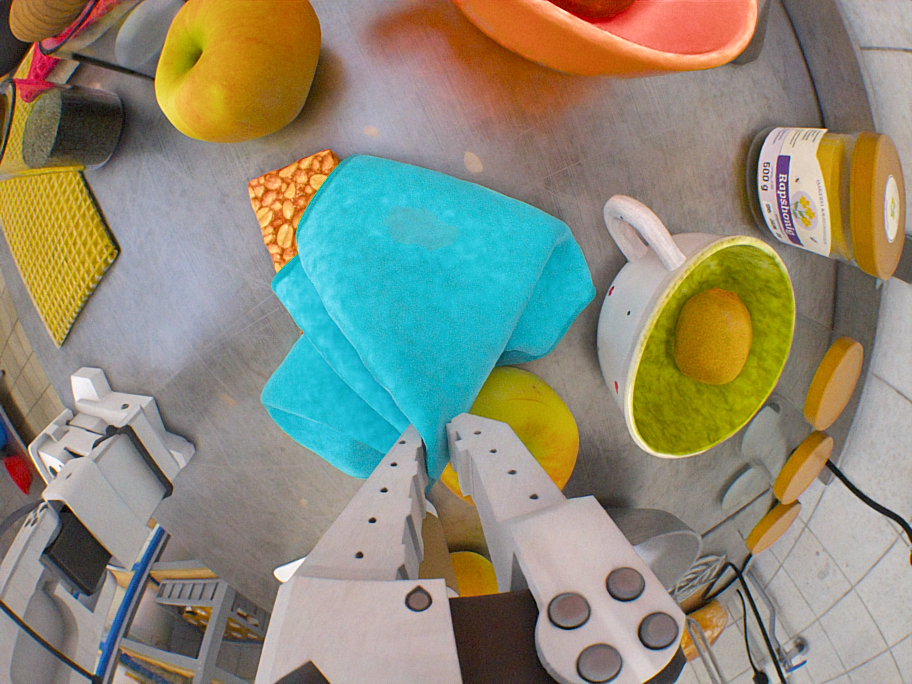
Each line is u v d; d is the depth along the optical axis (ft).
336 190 0.442
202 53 0.239
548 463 0.469
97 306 0.512
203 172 0.460
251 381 0.611
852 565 0.599
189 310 0.546
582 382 0.676
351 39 0.409
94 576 0.252
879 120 0.280
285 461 0.690
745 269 0.499
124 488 0.391
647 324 0.415
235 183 0.476
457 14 0.406
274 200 0.454
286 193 0.453
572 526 0.178
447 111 0.472
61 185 0.386
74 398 0.583
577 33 0.233
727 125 0.491
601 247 0.574
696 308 0.538
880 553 0.440
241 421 0.643
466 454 0.310
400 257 0.431
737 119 0.485
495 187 0.524
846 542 0.678
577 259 0.557
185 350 0.574
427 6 0.396
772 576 1.274
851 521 0.671
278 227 0.469
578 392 0.684
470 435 0.327
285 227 0.471
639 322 0.433
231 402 0.625
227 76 0.247
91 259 0.455
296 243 0.445
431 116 0.473
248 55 0.243
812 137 0.348
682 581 1.183
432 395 0.344
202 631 2.745
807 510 0.995
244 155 0.461
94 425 0.505
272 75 0.279
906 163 0.258
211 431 0.648
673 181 0.535
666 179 0.533
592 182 0.530
